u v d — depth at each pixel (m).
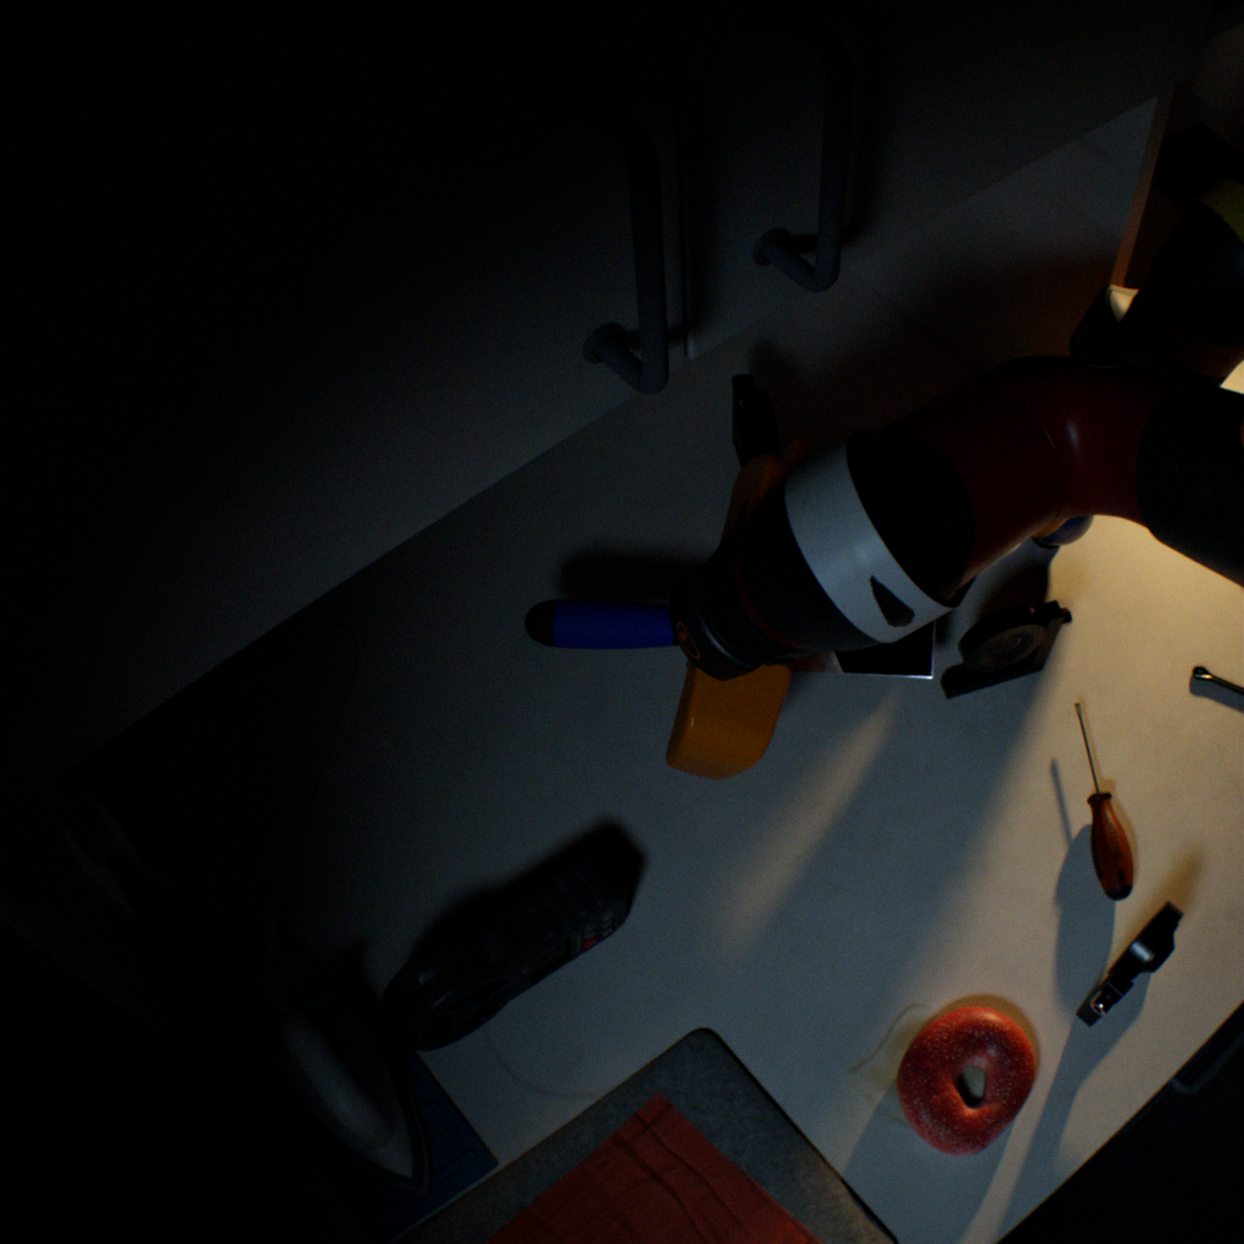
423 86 0.385
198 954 0.872
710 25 0.440
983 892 0.862
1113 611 0.962
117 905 0.679
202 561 0.477
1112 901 0.850
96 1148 0.803
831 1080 0.807
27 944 0.605
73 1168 0.795
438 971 0.773
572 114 0.429
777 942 0.856
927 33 0.516
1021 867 0.868
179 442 0.428
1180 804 0.881
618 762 0.927
